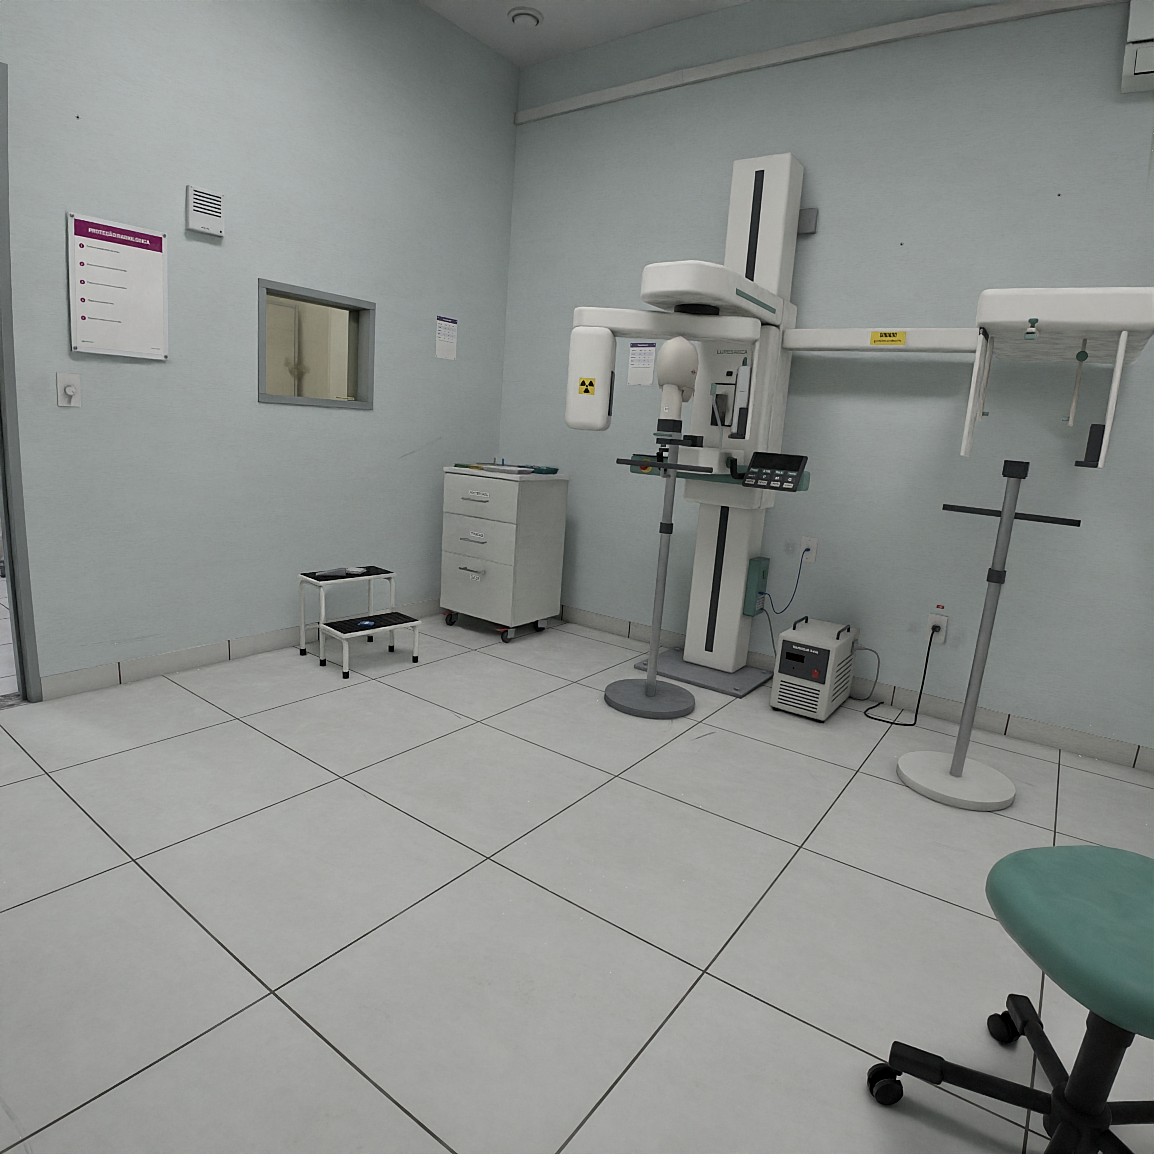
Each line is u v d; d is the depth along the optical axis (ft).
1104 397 7.962
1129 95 7.361
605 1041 4.013
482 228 12.219
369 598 10.953
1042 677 8.729
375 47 9.837
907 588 9.584
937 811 6.957
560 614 13.215
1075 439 8.197
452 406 12.442
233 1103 3.413
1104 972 2.603
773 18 9.551
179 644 9.213
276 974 4.309
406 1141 3.313
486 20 10.712
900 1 8.582
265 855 5.514
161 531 8.765
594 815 6.515
